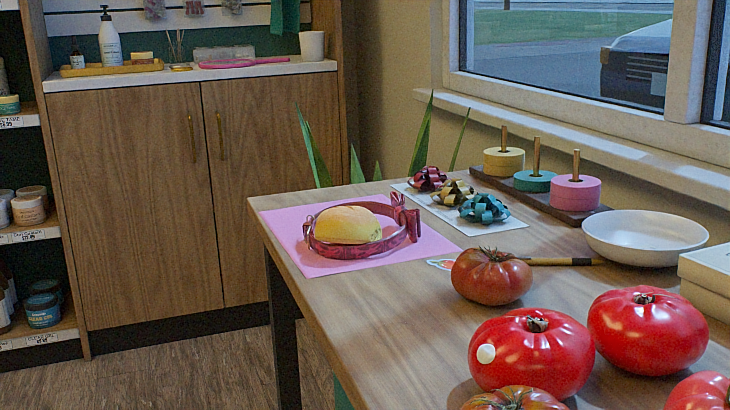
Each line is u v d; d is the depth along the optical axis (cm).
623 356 57.9
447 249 92.3
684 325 57.7
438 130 189.9
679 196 105.1
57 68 220.6
